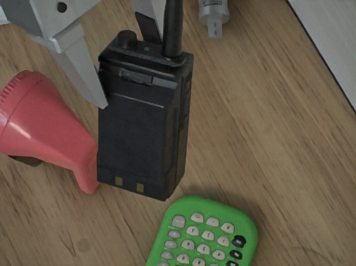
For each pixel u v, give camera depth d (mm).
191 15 887
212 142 850
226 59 874
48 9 525
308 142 850
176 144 627
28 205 832
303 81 868
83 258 818
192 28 883
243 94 864
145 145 617
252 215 830
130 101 601
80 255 819
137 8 612
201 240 802
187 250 799
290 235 825
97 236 824
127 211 831
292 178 840
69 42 552
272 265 817
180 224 805
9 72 869
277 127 855
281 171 842
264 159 846
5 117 725
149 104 597
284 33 882
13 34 880
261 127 854
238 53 876
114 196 835
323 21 831
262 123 856
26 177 839
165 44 588
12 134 728
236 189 837
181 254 797
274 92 865
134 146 621
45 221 827
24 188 836
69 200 833
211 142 850
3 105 725
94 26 883
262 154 847
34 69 870
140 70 593
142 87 598
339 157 846
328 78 869
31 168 842
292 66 872
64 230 825
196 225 806
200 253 799
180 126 621
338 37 815
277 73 870
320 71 871
